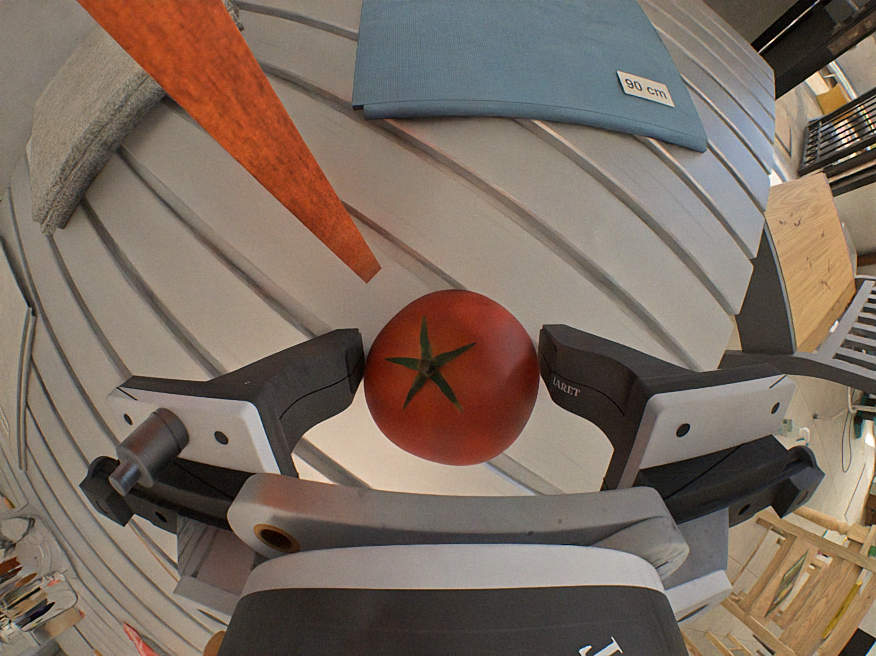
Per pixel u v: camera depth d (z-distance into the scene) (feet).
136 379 0.182
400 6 0.490
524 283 0.518
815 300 1.727
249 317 0.503
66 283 0.489
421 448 0.345
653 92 0.496
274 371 0.275
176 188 0.505
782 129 3.419
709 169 0.542
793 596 3.191
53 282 0.484
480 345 0.333
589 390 0.307
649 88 0.496
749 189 0.551
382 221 0.515
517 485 0.511
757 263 1.909
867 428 3.410
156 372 0.493
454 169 0.551
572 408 0.326
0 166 0.482
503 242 0.519
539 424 0.513
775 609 1.642
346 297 0.509
